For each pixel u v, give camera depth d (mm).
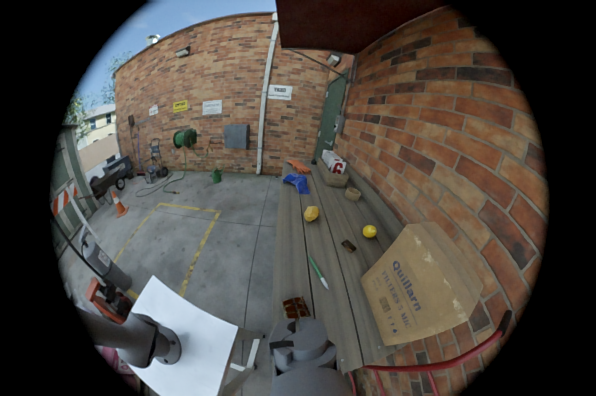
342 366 170
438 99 277
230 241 1412
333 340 237
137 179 2000
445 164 320
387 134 668
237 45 1291
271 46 1375
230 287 990
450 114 247
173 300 209
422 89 340
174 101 1663
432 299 144
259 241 1500
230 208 1872
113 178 1135
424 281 179
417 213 467
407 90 434
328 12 290
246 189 2357
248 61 1550
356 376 410
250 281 1088
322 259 467
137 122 1500
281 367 63
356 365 168
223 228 1543
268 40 1323
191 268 1008
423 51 219
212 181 2412
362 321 280
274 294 338
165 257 977
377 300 299
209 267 1087
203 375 86
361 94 906
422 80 318
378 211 731
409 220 511
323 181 1021
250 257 1304
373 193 793
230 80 1723
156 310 160
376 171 797
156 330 98
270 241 1529
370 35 448
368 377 326
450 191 304
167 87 1407
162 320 149
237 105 2045
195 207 1732
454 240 267
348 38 563
